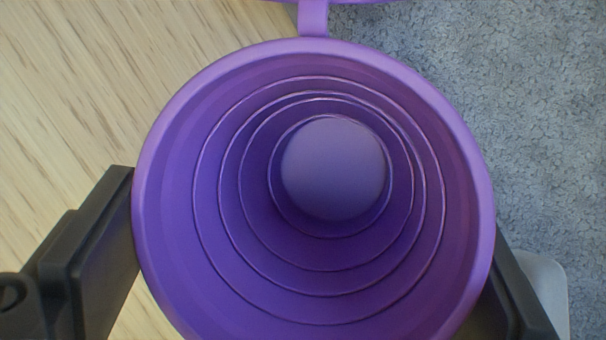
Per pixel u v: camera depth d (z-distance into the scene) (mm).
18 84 190
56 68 190
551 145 193
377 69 105
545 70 190
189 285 129
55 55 189
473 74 189
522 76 190
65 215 117
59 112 192
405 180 161
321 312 141
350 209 193
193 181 136
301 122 172
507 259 112
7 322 83
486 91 190
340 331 133
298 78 128
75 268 94
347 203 192
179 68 191
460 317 109
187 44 190
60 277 93
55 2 187
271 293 145
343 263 163
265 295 143
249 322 133
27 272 100
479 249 106
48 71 190
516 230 197
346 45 104
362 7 186
